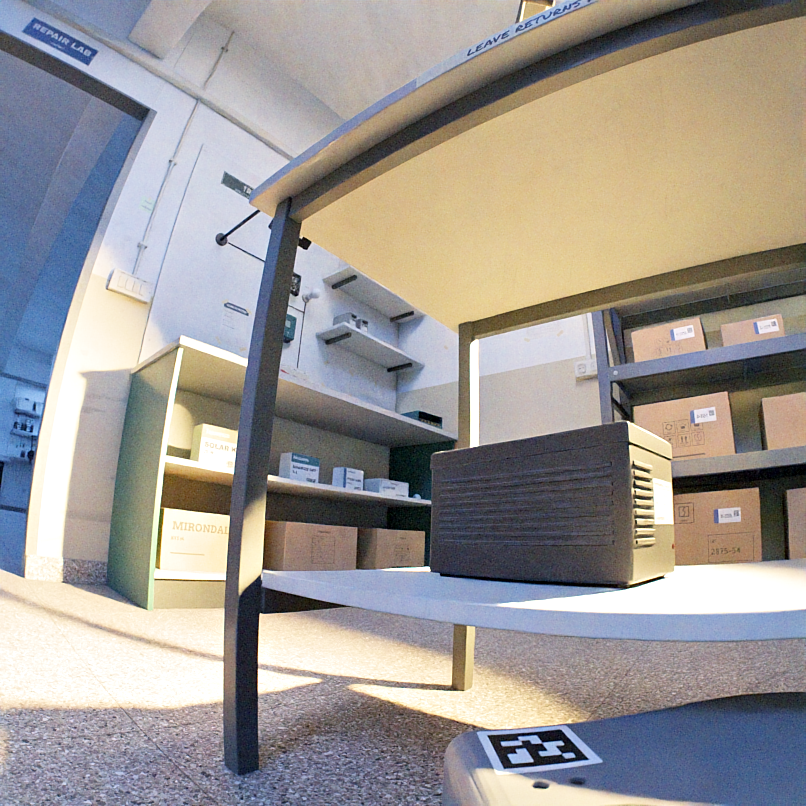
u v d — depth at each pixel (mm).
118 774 337
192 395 1893
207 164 2035
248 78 2293
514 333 2589
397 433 2512
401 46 2377
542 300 837
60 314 5891
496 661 961
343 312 2734
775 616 197
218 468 1472
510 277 768
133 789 319
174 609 1270
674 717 239
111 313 1633
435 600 340
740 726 202
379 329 2986
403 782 422
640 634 244
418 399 2921
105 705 496
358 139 483
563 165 504
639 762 187
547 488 451
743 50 296
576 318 2365
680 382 1877
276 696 671
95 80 1532
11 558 1570
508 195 568
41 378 7426
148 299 1742
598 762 195
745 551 1329
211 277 2025
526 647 1089
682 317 1980
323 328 2586
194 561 1406
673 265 680
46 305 5577
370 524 2682
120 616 1044
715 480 1731
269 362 527
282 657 915
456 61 383
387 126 463
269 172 2388
